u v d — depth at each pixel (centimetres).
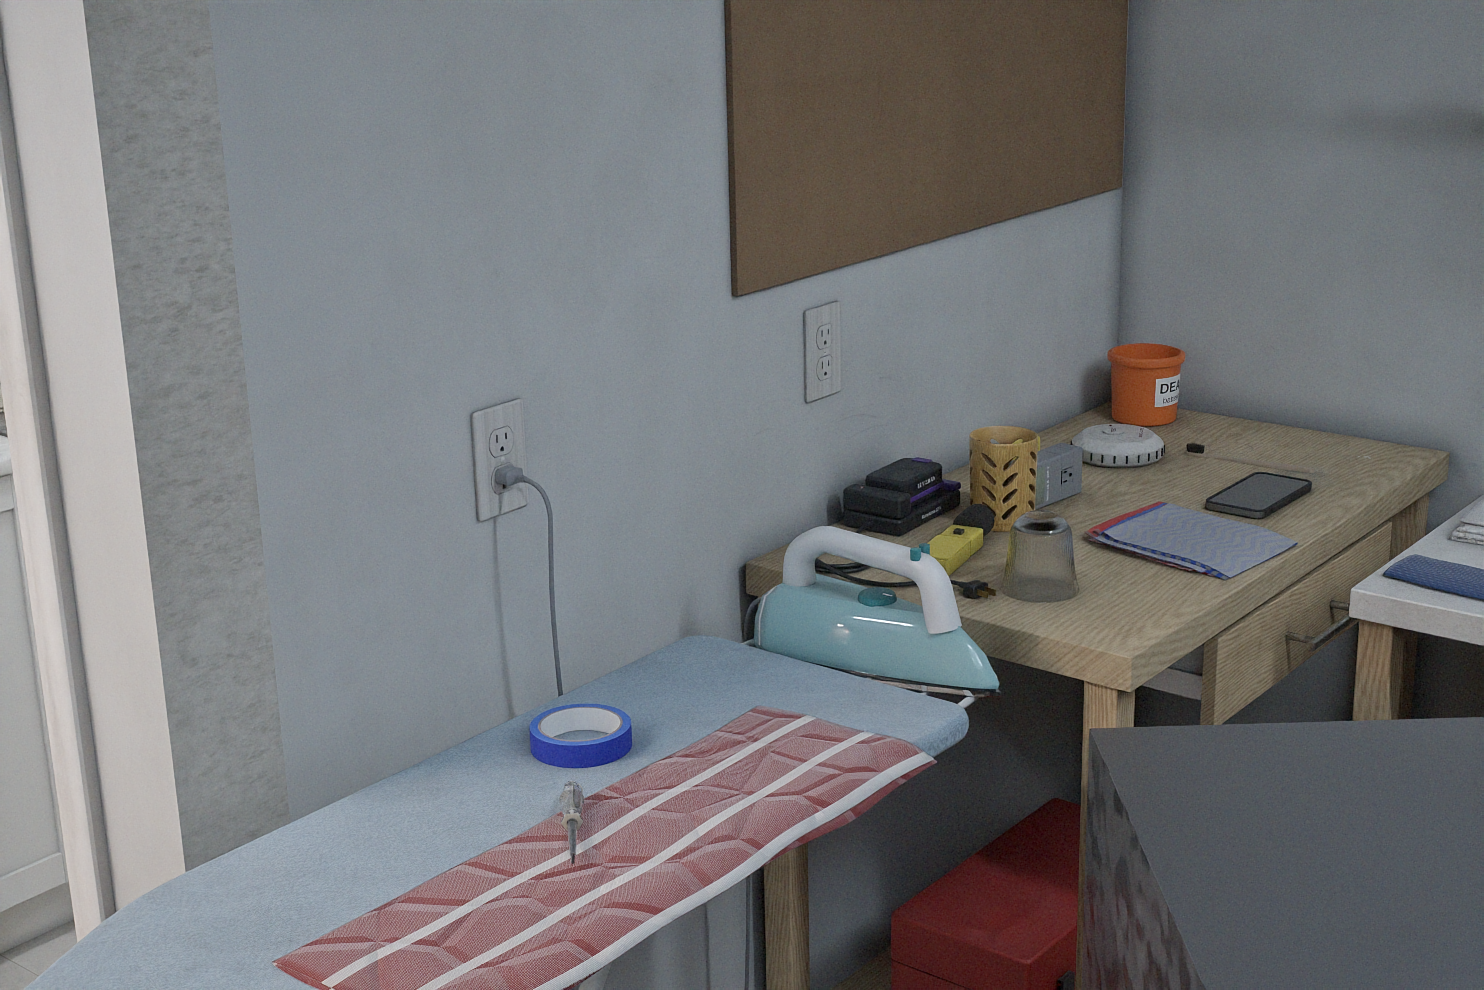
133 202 166.0
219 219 173.0
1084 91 282.3
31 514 180.2
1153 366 285.8
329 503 188.1
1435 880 169.2
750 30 222.8
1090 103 284.2
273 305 179.1
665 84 214.8
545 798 184.8
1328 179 277.7
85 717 185.6
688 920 243.8
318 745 192.1
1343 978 155.0
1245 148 284.2
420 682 201.4
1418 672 287.5
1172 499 257.5
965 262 267.5
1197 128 288.0
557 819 180.3
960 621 210.1
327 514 188.1
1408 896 166.8
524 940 160.0
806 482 247.6
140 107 165.0
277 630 185.8
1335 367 283.9
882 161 246.8
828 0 232.9
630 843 175.4
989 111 263.9
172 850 182.6
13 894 326.4
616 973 234.5
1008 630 216.9
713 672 212.2
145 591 174.8
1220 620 223.9
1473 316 269.8
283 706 187.9
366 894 168.4
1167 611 220.1
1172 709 314.9
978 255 269.7
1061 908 249.0
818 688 207.4
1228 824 179.8
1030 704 302.7
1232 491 256.3
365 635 194.5
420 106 188.5
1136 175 295.9
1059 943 242.4
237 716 183.8
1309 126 277.5
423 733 202.9
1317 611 245.6
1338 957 158.0
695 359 226.7
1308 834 177.6
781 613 218.2
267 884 170.5
